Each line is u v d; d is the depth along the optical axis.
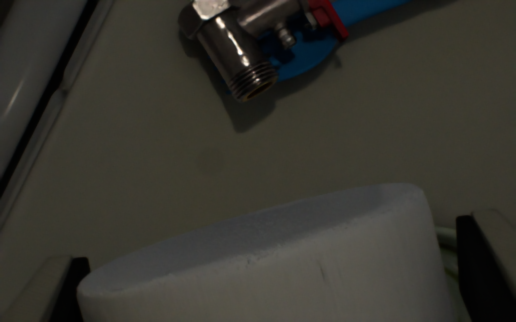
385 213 0.102
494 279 0.105
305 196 0.435
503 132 0.450
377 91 0.435
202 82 0.419
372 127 0.437
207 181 0.425
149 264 0.111
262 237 0.105
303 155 0.432
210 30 0.392
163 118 0.417
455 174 0.448
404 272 0.102
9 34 0.607
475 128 0.447
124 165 0.417
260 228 0.115
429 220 0.110
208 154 0.423
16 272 0.414
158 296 0.098
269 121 0.427
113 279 0.107
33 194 0.411
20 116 0.591
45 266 0.121
